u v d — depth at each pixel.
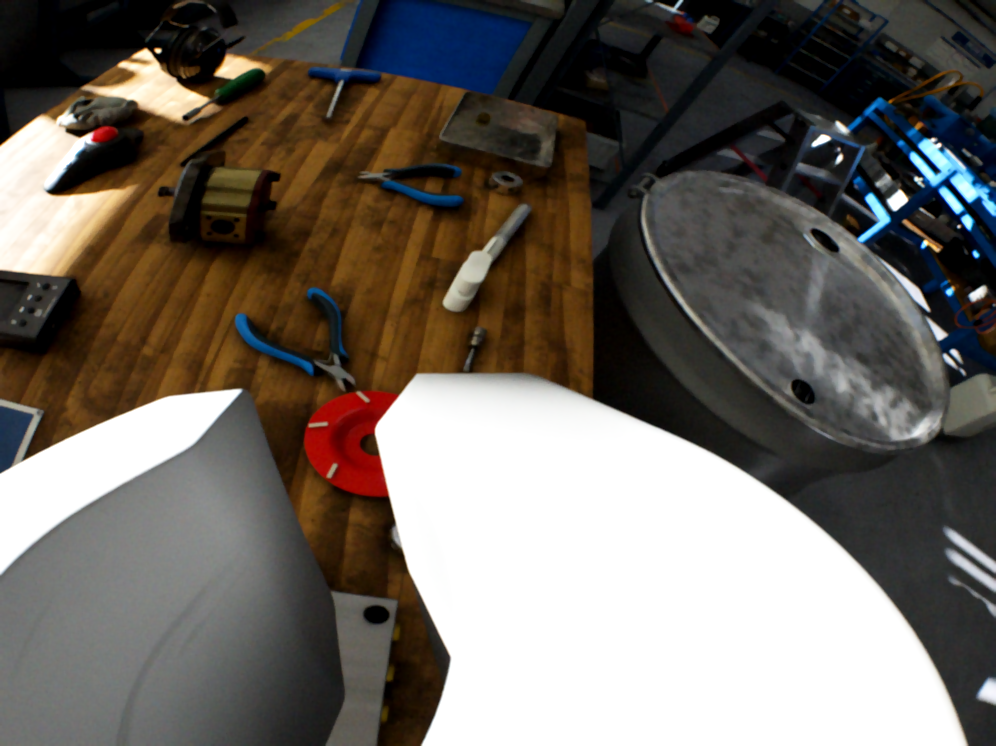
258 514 0.070
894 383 0.746
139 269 0.448
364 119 0.662
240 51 2.171
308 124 0.625
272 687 0.064
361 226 0.551
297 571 0.083
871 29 4.441
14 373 0.362
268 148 0.580
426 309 0.518
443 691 0.346
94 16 1.509
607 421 0.055
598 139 1.866
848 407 0.672
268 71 0.682
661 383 0.718
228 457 0.062
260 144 0.581
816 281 0.816
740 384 0.628
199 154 0.411
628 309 0.705
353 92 0.697
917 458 1.989
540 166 0.656
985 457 2.230
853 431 0.651
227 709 0.053
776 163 1.899
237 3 2.584
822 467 0.671
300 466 0.408
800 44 4.785
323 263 0.512
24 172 0.460
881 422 0.683
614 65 1.848
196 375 0.418
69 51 1.884
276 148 0.584
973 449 2.214
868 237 2.574
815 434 0.626
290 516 0.088
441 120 0.708
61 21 1.440
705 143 2.186
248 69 0.674
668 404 0.728
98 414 0.374
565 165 0.726
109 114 0.507
